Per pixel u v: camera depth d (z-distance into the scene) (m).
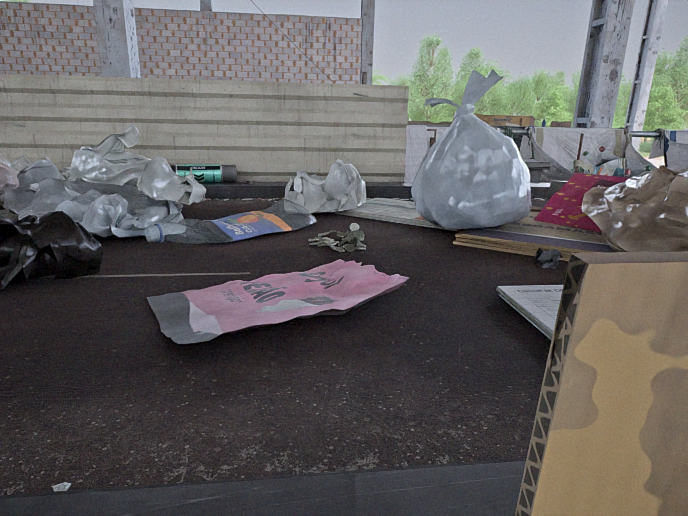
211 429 0.310
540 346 0.436
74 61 13.026
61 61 12.988
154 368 0.384
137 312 0.494
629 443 0.104
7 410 0.326
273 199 1.201
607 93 6.779
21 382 0.360
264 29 13.365
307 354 0.412
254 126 1.289
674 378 0.099
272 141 1.296
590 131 2.869
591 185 0.897
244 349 0.419
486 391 0.360
